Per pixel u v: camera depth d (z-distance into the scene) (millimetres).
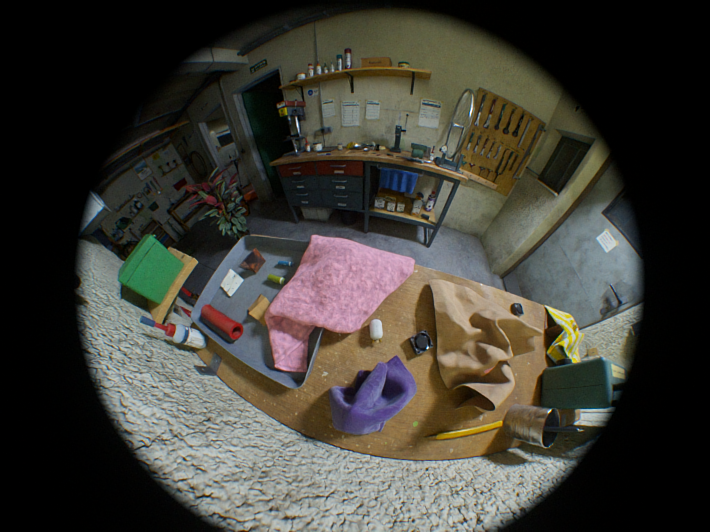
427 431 143
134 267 89
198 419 63
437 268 1420
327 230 1727
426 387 182
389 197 1445
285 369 188
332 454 116
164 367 83
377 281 237
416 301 262
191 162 1335
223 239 1780
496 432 115
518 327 153
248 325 230
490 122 553
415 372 196
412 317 245
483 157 872
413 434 142
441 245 1610
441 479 70
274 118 1323
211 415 83
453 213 1624
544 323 212
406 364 204
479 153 860
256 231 1803
